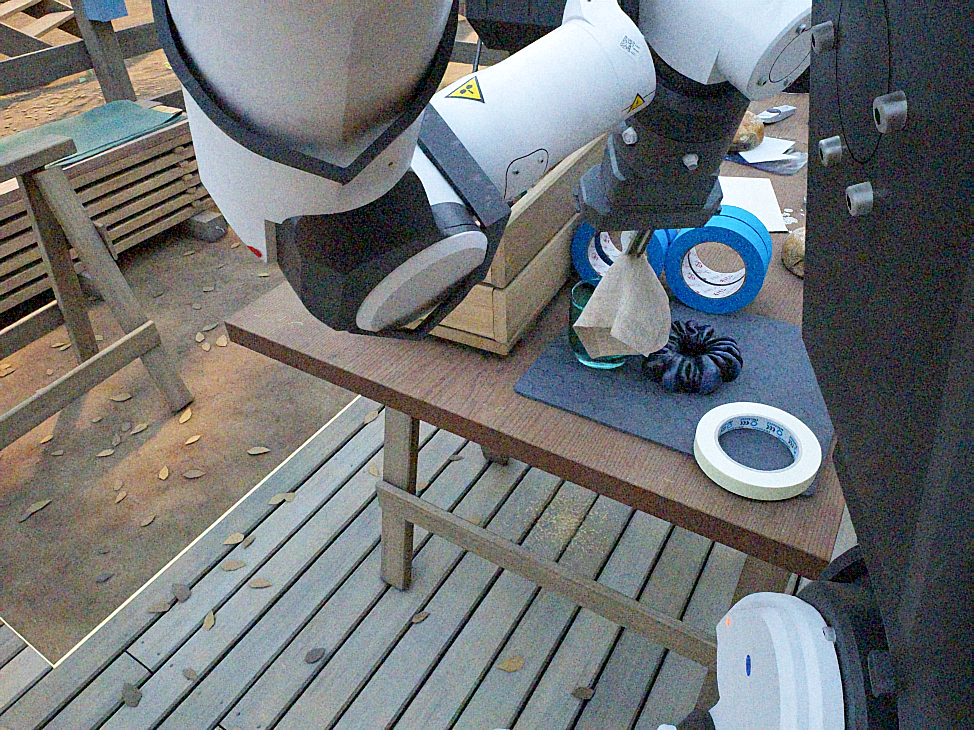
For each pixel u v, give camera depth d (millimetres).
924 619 140
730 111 442
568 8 389
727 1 377
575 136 379
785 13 361
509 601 1421
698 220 570
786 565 601
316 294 293
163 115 2669
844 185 169
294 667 1321
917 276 124
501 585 1452
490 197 341
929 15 107
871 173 146
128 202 2532
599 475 668
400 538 1385
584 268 896
